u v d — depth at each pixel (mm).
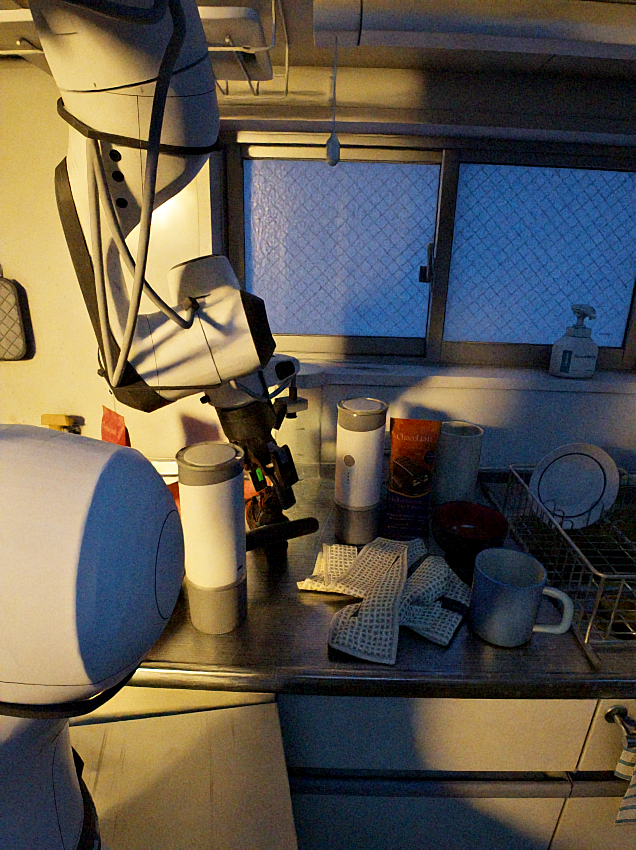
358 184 945
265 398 639
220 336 497
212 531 540
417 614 607
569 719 545
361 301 1018
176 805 417
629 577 543
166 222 855
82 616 155
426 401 952
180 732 484
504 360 1017
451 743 559
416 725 550
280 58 742
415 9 498
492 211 930
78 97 319
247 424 646
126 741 472
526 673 534
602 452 784
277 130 868
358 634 577
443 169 901
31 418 979
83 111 325
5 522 154
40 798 225
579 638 584
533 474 794
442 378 932
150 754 460
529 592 548
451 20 503
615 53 535
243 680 528
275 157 926
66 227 384
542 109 785
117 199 367
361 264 994
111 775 439
